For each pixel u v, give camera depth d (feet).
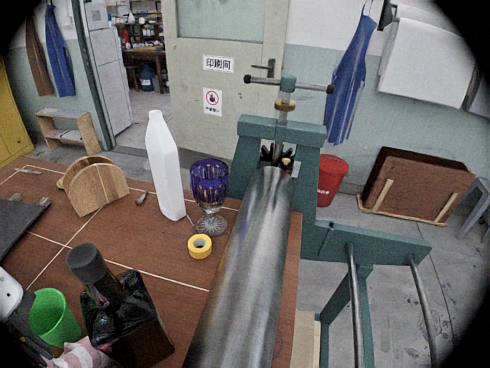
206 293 1.530
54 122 8.160
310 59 5.074
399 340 3.703
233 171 2.173
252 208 1.595
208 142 6.578
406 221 6.076
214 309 1.076
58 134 7.911
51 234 1.828
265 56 4.711
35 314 1.100
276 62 4.697
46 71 6.863
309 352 3.055
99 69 7.523
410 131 5.400
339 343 3.717
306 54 5.033
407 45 3.891
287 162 1.988
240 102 5.519
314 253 2.578
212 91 5.639
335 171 5.608
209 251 1.744
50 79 7.036
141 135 9.363
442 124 5.072
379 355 3.528
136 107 11.835
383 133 5.620
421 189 5.506
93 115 7.519
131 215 2.053
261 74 4.958
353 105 5.182
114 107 8.687
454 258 5.087
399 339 3.717
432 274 4.762
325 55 4.944
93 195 1.990
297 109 5.832
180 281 1.588
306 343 3.151
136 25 12.977
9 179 2.376
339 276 4.755
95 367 0.938
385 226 5.914
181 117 6.456
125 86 9.020
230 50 4.912
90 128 7.635
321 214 6.193
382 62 4.602
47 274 1.542
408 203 5.818
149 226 1.964
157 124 1.543
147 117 10.824
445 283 4.564
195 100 5.970
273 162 2.030
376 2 4.068
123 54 12.668
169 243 1.836
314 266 4.936
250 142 1.948
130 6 13.118
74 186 1.825
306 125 1.803
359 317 1.744
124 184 2.180
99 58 7.395
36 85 6.710
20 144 7.701
